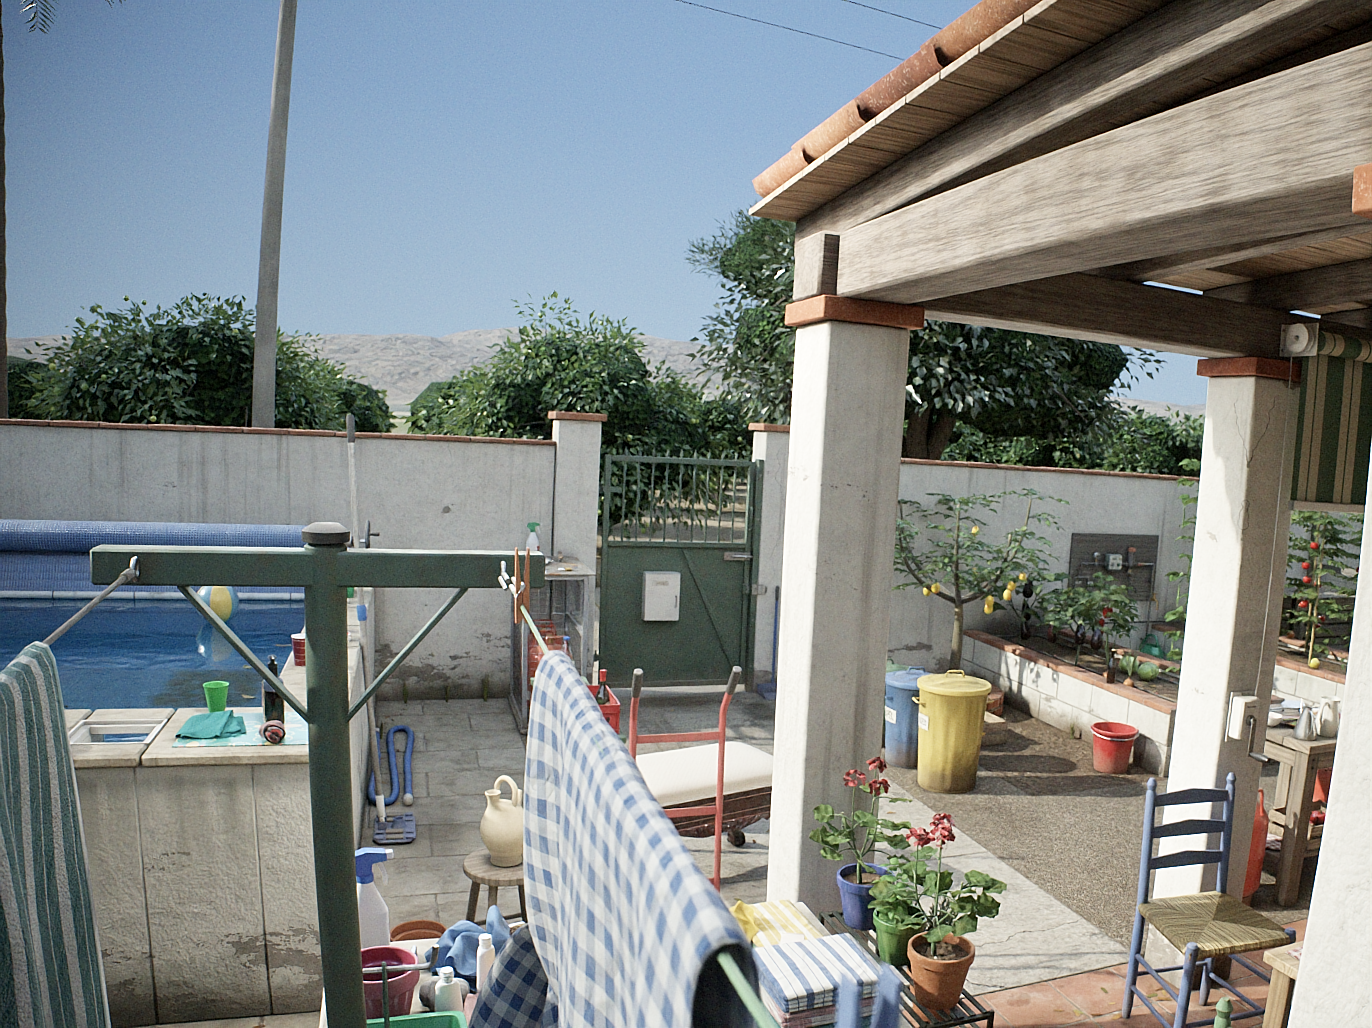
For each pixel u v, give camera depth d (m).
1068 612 7.475
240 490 6.165
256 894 2.931
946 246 2.193
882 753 6.453
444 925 3.741
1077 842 5.120
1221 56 1.497
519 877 3.320
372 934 1.976
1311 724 4.347
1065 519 8.839
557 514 7.012
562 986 0.619
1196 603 3.655
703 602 7.604
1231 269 3.433
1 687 0.629
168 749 2.809
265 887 2.941
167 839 2.803
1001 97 2.045
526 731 6.249
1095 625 7.874
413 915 3.788
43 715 0.691
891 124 2.239
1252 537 3.476
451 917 3.812
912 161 2.399
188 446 5.996
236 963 2.923
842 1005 0.242
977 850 4.954
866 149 2.419
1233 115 1.410
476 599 6.895
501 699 7.007
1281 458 3.491
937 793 5.760
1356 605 1.203
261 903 2.944
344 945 1.139
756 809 4.322
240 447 6.133
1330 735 4.461
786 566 2.993
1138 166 1.608
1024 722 7.404
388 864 4.213
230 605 5.083
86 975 0.751
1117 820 5.464
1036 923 4.181
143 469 5.893
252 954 2.942
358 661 4.210
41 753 0.687
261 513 6.238
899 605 8.273
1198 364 3.611
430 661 6.813
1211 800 3.460
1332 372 3.490
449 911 3.859
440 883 4.095
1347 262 3.177
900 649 8.326
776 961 1.951
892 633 8.278
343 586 1.101
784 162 2.847
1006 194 1.973
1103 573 9.056
